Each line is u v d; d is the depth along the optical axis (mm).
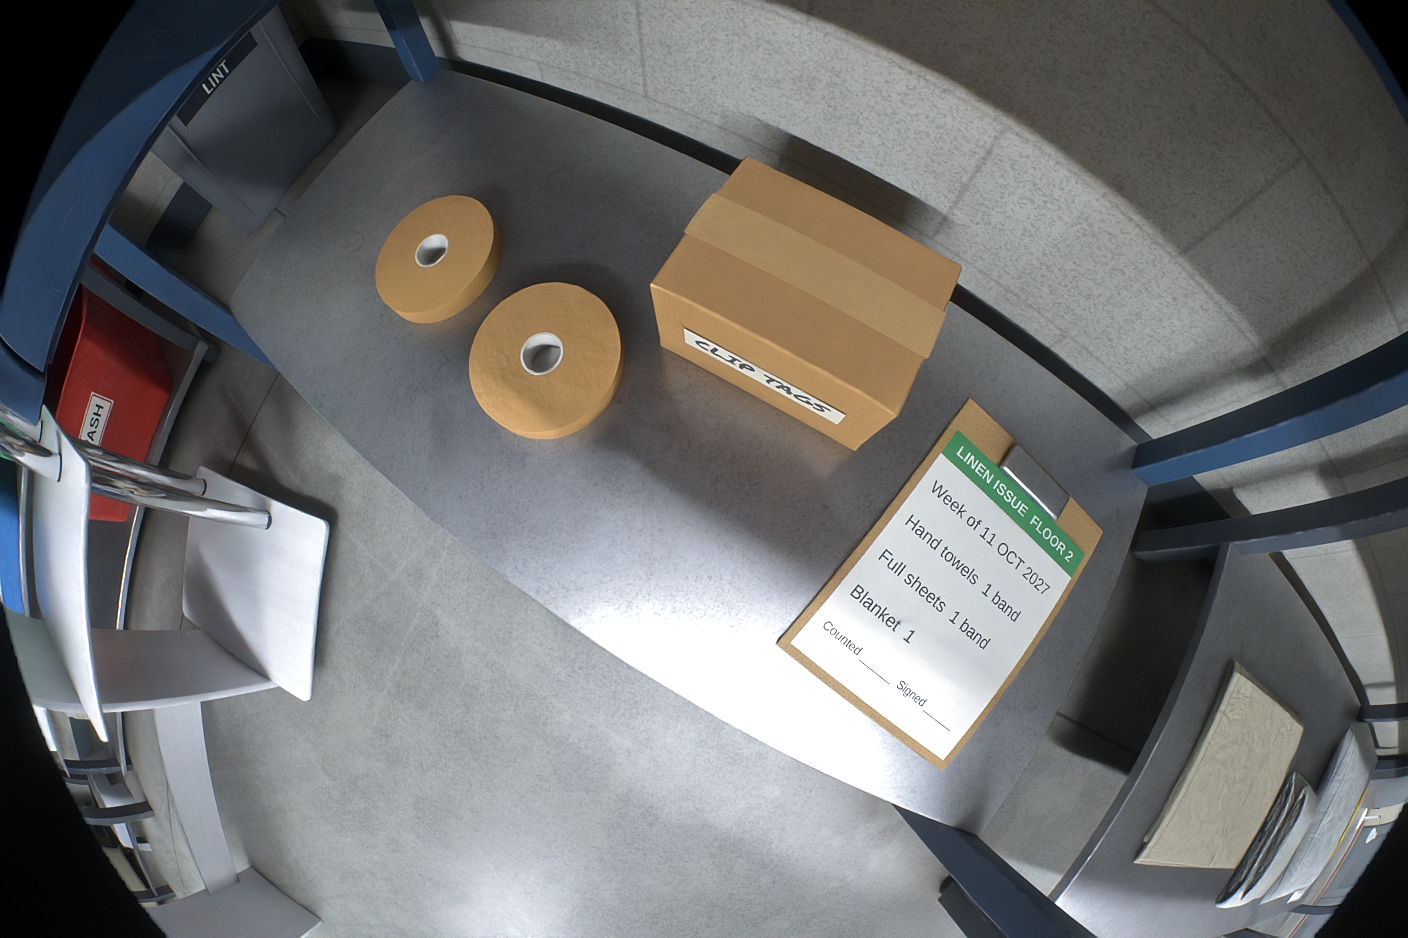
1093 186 376
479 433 510
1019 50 304
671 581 494
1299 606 483
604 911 576
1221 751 424
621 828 611
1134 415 600
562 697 646
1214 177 270
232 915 271
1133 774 442
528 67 637
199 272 737
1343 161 134
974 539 513
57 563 146
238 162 597
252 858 489
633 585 491
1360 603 405
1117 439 551
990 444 534
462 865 572
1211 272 347
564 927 562
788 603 496
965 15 303
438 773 605
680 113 608
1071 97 312
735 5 406
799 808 632
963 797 461
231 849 478
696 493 511
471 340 529
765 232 426
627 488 509
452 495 496
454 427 510
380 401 510
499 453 507
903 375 408
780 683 480
